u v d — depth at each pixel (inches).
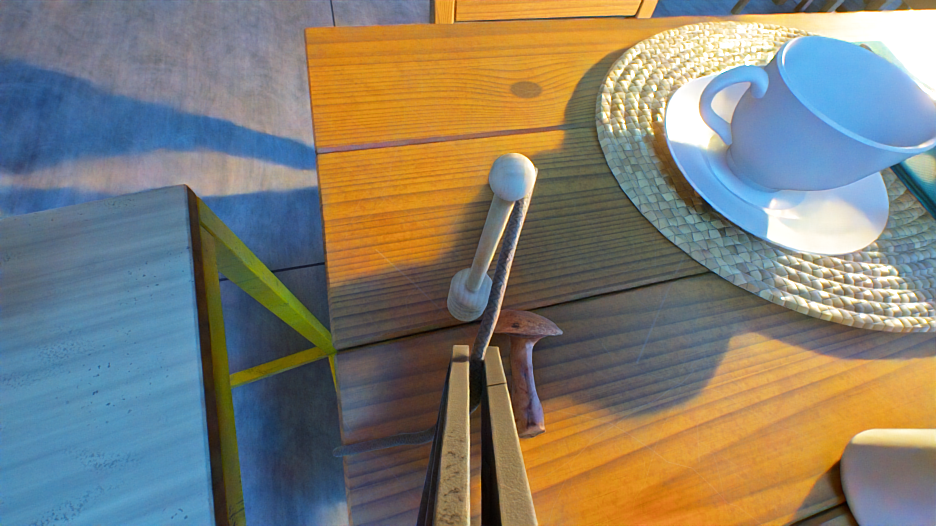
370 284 7.27
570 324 7.42
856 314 8.12
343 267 7.36
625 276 8.09
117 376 8.24
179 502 7.40
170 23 51.28
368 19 57.09
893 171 10.41
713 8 71.82
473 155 9.08
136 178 40.07
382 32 10.73
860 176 7.38
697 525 6.12
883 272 8.76
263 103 46.99
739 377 7.37
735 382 7.32
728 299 8.16
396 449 6.07
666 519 6.10
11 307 8.59
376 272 7.40
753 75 7.45
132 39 49.05
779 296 8.08
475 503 5.87
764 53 12.36
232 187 41.06
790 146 7.37
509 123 9.73
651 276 8.17
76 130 41.80
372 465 5.92
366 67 9.99
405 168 8.64
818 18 14.40
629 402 6.88
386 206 8.12
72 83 44.63
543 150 9.45
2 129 40.68
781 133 7.38
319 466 30.50
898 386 7.73
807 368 7.65
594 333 7.40
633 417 6.77
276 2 56.14
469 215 8.28
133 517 7.21
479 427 6.37
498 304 3.53
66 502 7.19
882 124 8.04
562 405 6.71
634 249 8.44
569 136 9.79
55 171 39.24
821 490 6.61
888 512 5.79
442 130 9.32
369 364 6.60
